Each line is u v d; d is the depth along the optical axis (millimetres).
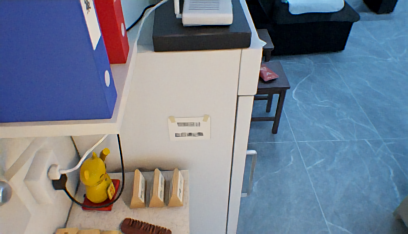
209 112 841
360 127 2287
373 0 3714
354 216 1761
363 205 1811
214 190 1088
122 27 528
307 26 2835
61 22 340
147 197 891
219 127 881
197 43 694
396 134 2227
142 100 807
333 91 2611
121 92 484
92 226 829
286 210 1796
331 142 2183
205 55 722
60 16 335
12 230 487
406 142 2168
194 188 1077
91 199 839
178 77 761
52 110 422
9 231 479
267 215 1775
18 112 423
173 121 857
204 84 777
